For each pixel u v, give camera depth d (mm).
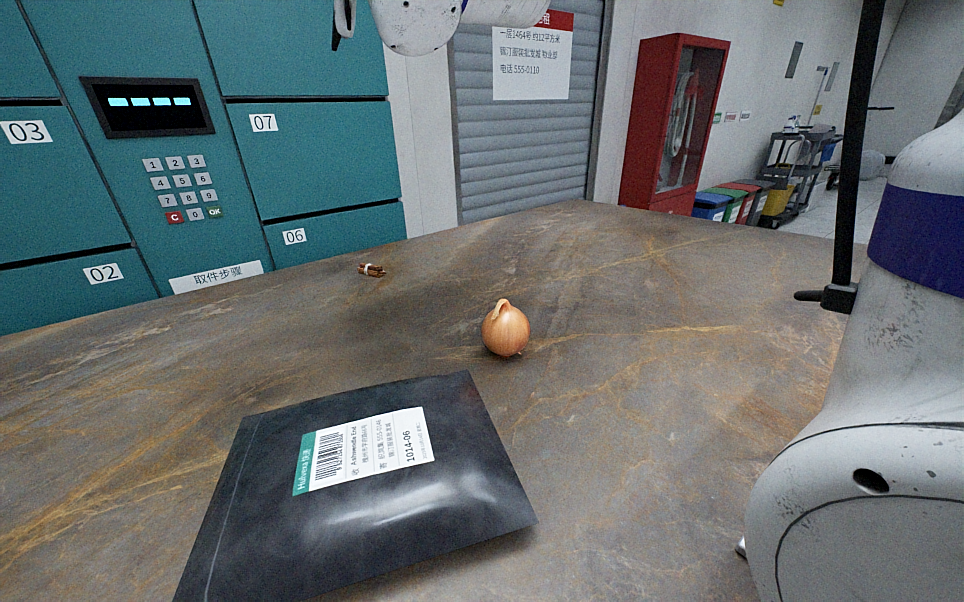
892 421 114
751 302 731
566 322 691
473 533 317
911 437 106
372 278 928
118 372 606
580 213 1442
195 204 948
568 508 365
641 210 1444
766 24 3299
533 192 2340
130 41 786
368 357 615
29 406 539
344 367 592
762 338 617
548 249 1071
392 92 1568
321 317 750
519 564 321
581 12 2088
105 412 520
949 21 5386
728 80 3235
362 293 848
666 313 706
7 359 657
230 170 967
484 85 1873
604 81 2335
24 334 738
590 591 301
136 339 701
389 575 318
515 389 527
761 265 898
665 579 306
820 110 4987
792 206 4210
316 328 710
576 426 460
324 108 1043
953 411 103
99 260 870
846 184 146
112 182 843
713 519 349
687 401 491
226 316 772
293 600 282
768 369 544
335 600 303
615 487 383
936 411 107
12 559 343
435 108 1708
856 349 143
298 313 771
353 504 321
